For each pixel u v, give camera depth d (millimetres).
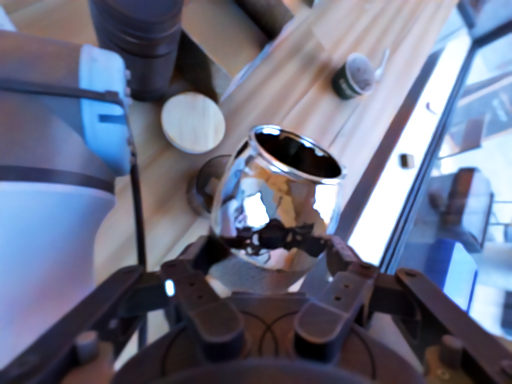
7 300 105
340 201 140
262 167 124
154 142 338
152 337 306
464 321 77
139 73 258
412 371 61
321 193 126
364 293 86
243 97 418
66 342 67
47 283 116
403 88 675
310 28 524
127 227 309
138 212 202
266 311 82
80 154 131
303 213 121
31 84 117
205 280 90
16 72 117
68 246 127
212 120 360
